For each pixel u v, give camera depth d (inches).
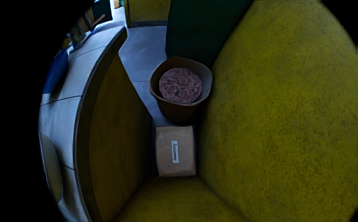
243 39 12.26
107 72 6.94
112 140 10.15
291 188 5.86
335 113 3.06
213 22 13.28
